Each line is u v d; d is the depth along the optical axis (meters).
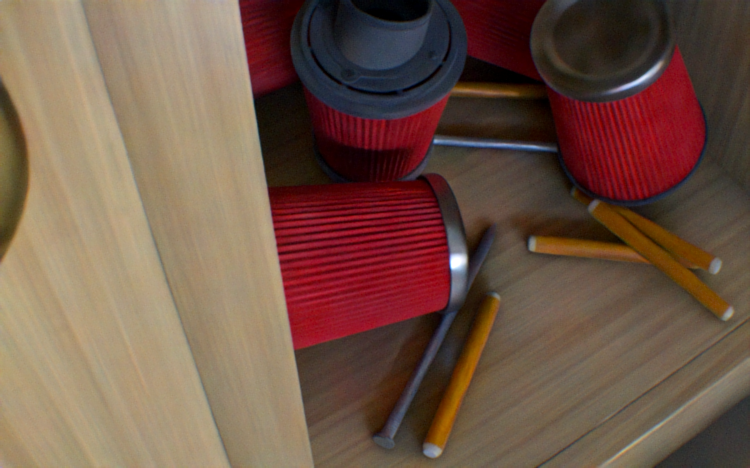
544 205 0.557
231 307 0.185
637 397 0.479
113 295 0.126
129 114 0.137
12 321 0.118
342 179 0.560
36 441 0.139
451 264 0.464
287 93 0.619
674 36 0.443
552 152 0.582
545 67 0.459
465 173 0.574
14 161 0.067
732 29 0.509
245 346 0.197
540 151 0.583
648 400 0.478
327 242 0.450
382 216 0.462
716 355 0.492
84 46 0.096
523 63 0.578
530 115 0.602
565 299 0.517
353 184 0.482
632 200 0.528
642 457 0.499
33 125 0.099
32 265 0.114
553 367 0.492
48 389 0.132
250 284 0.183
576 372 0.489
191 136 0.147
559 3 0.472
